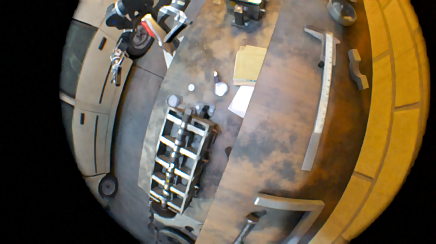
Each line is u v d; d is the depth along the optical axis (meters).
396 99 0.128
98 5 0.629
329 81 0.201
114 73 0.482
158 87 1.562
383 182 0.090
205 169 0.563
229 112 0.616
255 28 0.699
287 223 0.157
